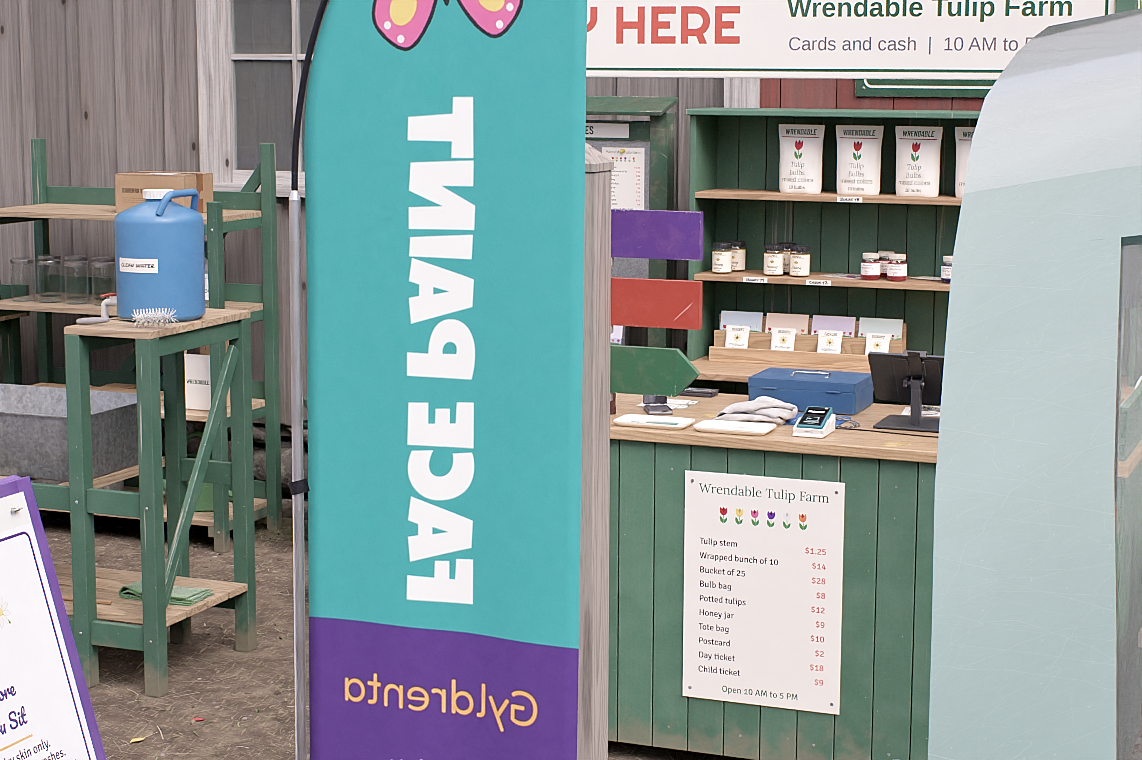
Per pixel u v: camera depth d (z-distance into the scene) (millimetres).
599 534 3997
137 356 5976
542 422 3670
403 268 3730
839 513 5254
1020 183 1234
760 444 5290
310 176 3774
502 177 3636
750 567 5362
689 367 3942
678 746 5512
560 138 3586
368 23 3690
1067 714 972
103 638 6171
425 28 3651
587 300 3905
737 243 7228
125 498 6074
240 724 5869
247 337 6456
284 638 6740
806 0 5101
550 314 3637
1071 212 1198
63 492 6152
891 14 5029
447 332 3718
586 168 3867
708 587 5413
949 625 1027
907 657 5245
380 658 3856
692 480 5387
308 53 3735
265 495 8291
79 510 6124
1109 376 1096
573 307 3621
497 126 3627
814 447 5238
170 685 6231
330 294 3793
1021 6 4913
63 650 4418
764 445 5287
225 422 7847
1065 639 995
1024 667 995
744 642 5397
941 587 1044
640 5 5260
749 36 5166
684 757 5606
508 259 3653
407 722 3850
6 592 4295
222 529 7882
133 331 5969
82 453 6094
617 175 7462
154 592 6066
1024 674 993
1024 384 1115
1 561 4302
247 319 6449
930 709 1004
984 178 1254
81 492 6112
